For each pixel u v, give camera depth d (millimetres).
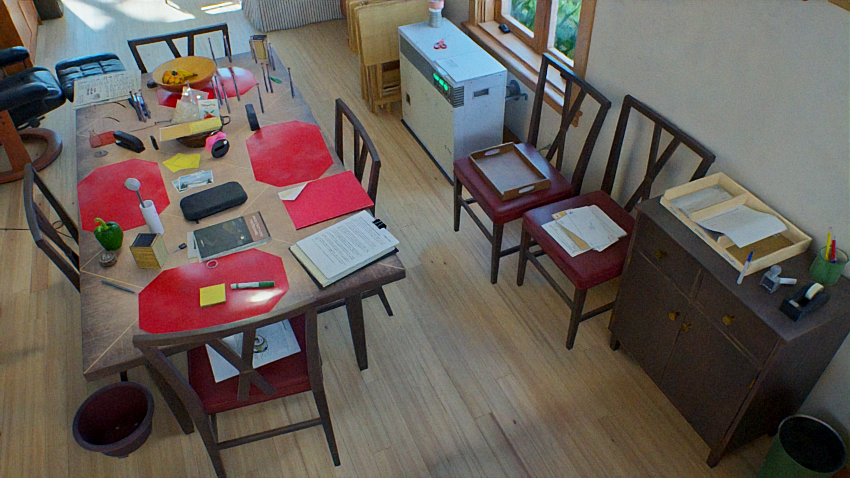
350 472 2325
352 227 2188
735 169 2258
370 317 2893
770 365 1845
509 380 2617
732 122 2209
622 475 2292
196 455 2387
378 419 2492
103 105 2925
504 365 2675
